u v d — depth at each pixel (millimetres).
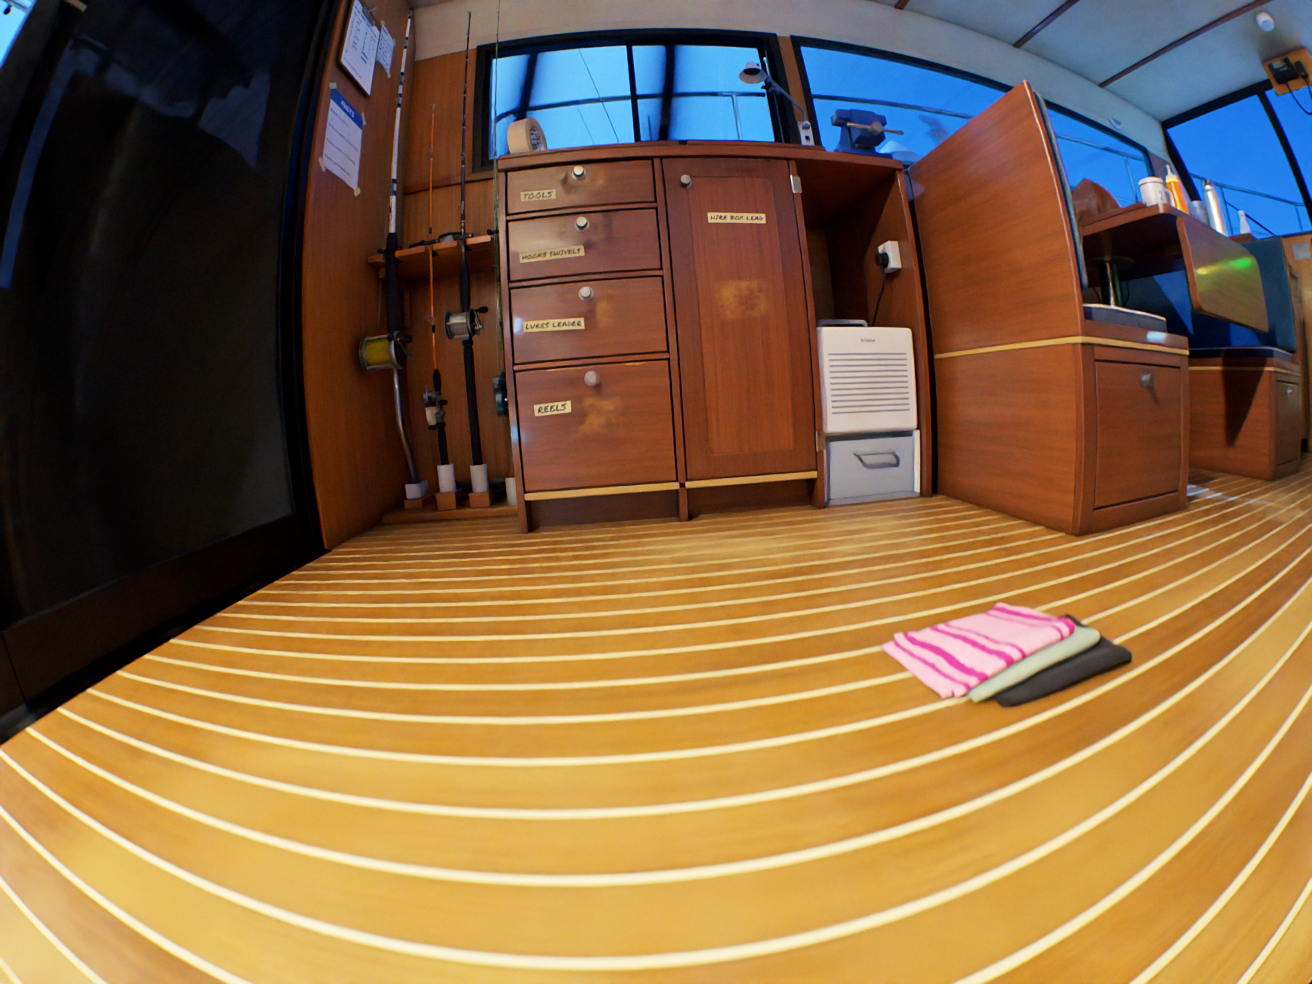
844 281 1538
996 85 1541
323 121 970
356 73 1057
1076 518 722
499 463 1697
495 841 275
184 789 259
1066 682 334
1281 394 713
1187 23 617
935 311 1141
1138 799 183
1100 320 686
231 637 574
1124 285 1618
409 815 292
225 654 519
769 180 1087
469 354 1376
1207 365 1005
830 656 496
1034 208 709
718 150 1062
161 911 136
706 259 1109
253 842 230
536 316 1112
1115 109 1504
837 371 1171
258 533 846
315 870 222
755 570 798
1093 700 306
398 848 258
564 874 248
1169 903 96
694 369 1137
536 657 553
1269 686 185
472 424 1404
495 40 1489
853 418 1187
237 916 162
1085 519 714
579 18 1479
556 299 1109
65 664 338
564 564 910
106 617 435
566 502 1217
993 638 421
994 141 758
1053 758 262
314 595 769
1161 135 1514
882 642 507
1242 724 175
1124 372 684
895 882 207
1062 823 200
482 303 1629
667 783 333
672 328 1126
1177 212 660
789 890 220
